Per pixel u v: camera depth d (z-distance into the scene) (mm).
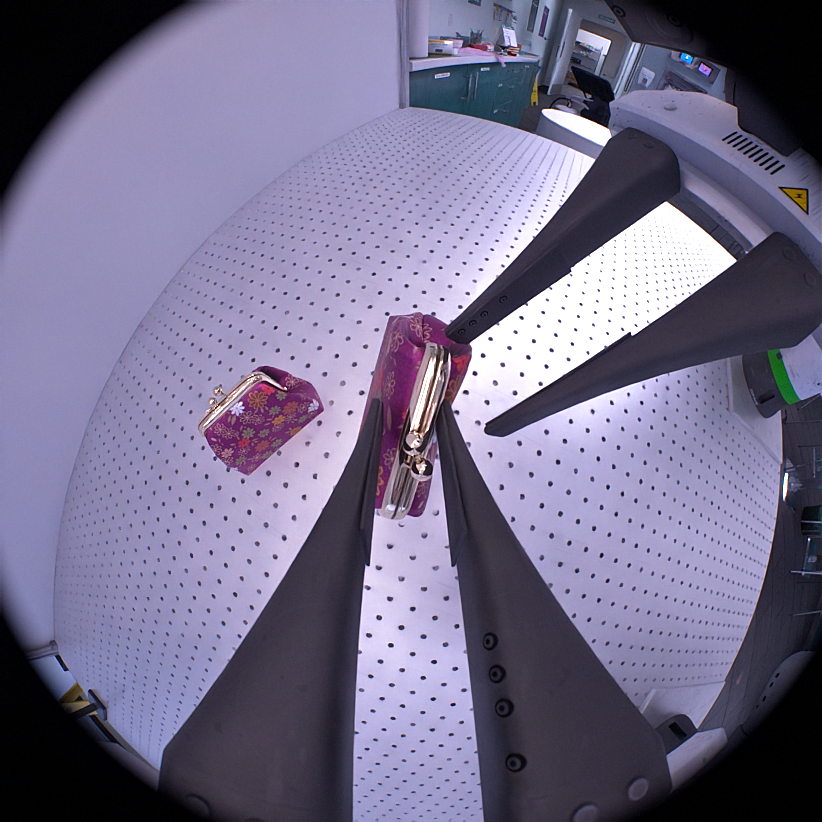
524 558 51
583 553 247
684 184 56
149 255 289
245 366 305
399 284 340
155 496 252
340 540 53
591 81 1009
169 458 268
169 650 186
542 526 257
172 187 255
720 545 234
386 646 218
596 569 241
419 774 150
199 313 332
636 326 337
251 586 231
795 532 774
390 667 210
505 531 58
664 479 269
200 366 305
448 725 183
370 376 302
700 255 423
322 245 365
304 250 362
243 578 239
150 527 239
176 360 308
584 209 76
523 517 260
